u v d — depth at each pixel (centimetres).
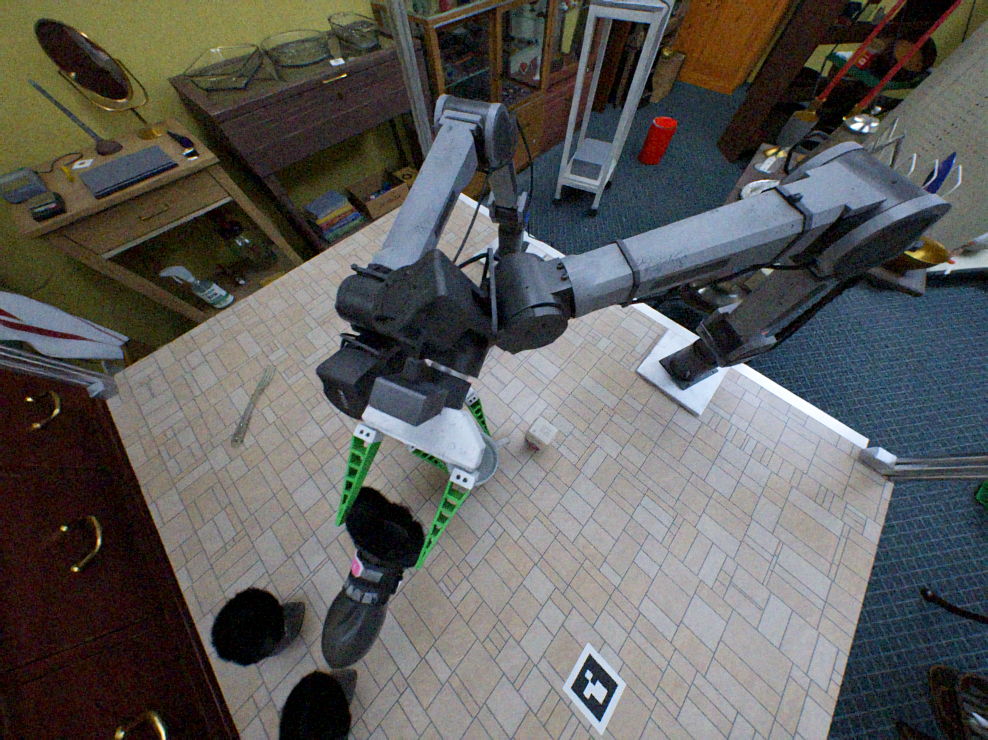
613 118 265.9
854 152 20.1
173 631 49.1
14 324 81.8
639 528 45.2
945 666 91.7
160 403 56.2
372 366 26.7
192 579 42.8
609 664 37.9
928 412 131.5
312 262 74.0
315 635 39.7
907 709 88.0
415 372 19.5
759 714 35.6
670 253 20.2
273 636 31.4
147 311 140.4
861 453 49.8
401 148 176.3
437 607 40.9
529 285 20.8
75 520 48.4
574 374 58.0
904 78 144.8
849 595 41.0
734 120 222.6
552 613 40.5
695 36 274.3
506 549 44.1
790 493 47.3
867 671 92.0
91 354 95.7
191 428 53.7
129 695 39.9
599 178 184.6
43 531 45.7
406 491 48.1
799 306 32.5
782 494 47.2
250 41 112.7
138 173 88.9
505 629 39.7
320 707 35.9
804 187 19.8
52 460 54.1
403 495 47.9
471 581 42.3
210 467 50.4
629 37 238.4
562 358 59.7
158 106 106.3
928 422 129.4
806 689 36.6
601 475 48.9
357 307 25.9
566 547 44.1
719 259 20.1
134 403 56.2
